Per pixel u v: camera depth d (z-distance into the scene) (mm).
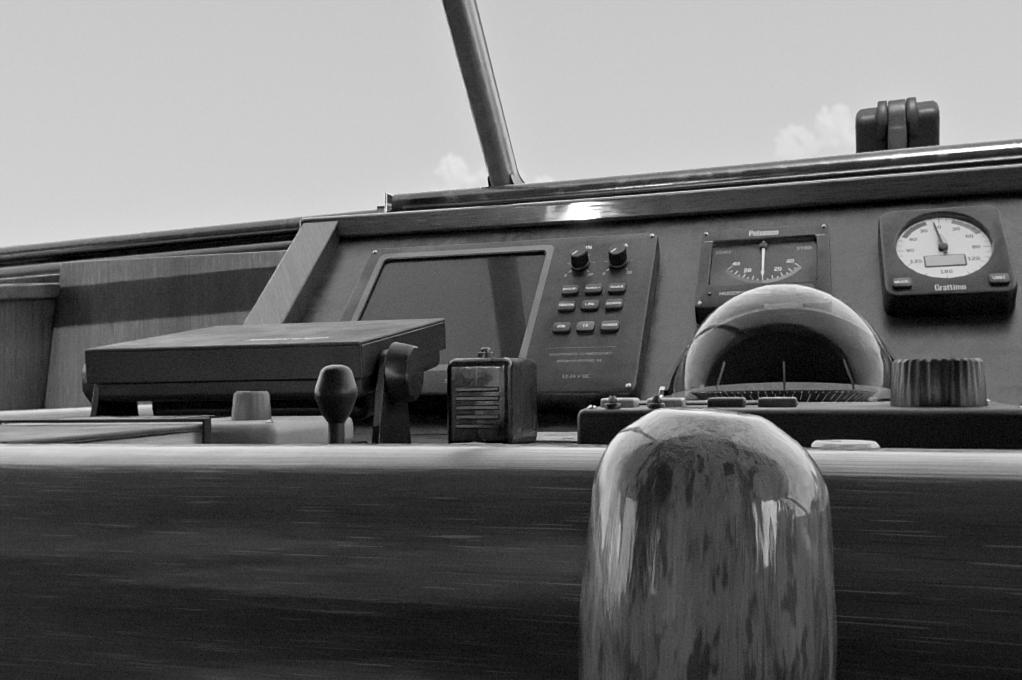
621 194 1194
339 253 1156
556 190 1228
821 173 1117
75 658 272
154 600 256
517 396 691
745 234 982
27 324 1676
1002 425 406
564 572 221
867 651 205
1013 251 906
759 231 981
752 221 1023
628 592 121
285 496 247
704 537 117
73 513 262
